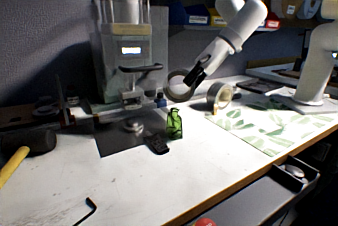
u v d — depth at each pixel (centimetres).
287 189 40.3
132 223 29.3
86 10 68.8
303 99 75.2
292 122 63.1
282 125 61.0
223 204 36.5
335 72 100.7
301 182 39.0
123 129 55.6
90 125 58.1
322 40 66.0
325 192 140.3
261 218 33.9
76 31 69.6
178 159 44.0
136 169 40.6
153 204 32.6
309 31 110.6
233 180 38.2
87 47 73.6
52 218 29.8
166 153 46.0
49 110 57.8
